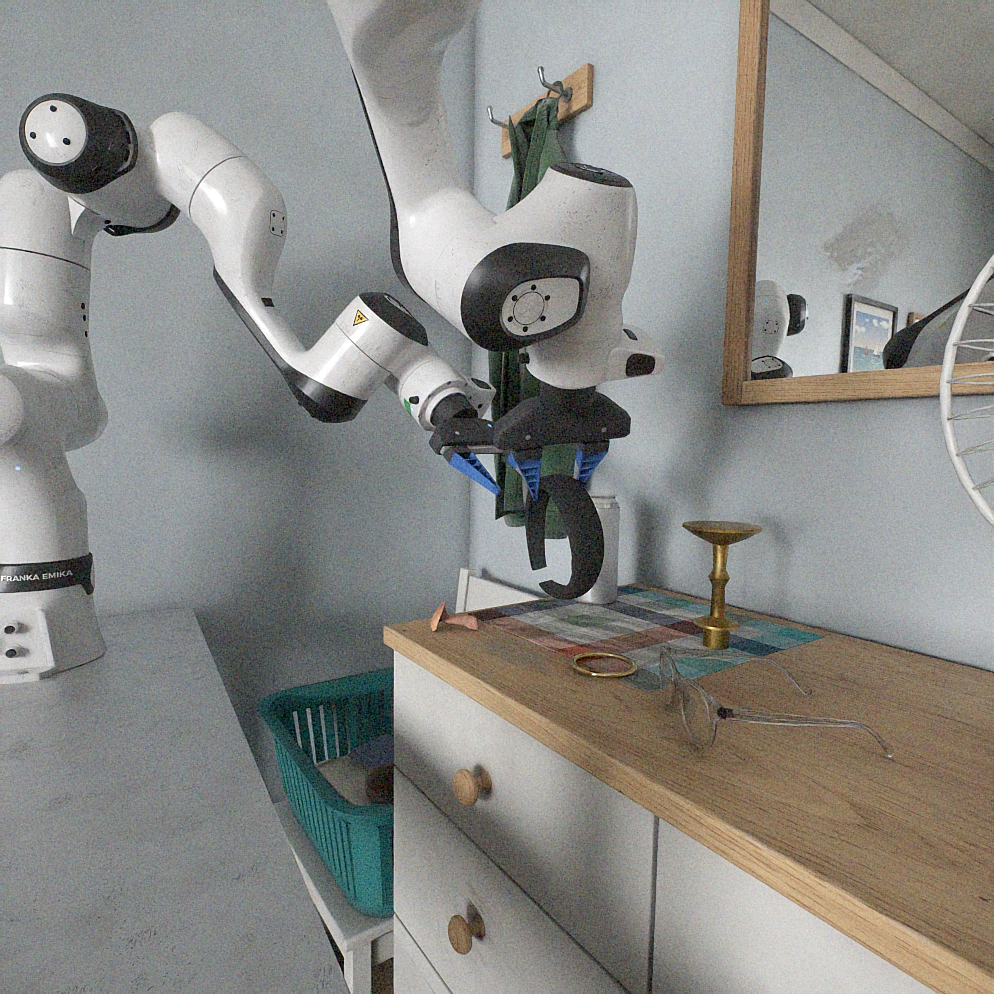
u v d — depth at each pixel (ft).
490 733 1.986
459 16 1.189
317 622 4.280
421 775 2.392
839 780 1.420
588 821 1.623
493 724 1.970
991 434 2.155
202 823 1.600
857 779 1.425
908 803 1.332
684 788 1.377
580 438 2.167
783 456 2.776
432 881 2.351
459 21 1.209
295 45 3.892
